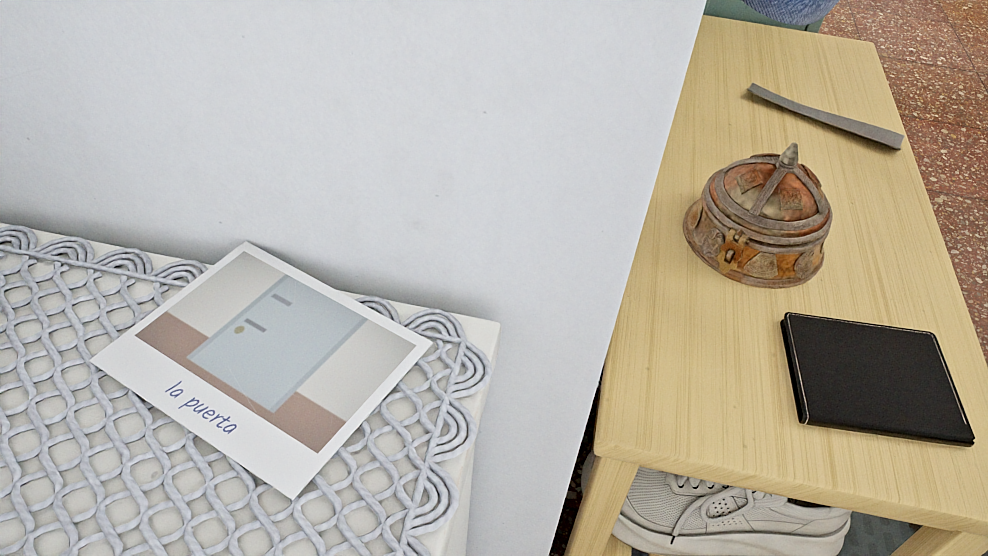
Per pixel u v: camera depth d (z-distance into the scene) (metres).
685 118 0.764
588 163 0.272
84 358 0.288
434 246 0.319
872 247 0.640
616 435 0.485
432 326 0.314
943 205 1.521
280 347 0.297
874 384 0.518
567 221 0.294
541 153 0.273
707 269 0.605
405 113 0.272
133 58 0.279
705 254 0.606
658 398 0.509
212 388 0.281
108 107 0.300
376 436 0.277
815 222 0.574
